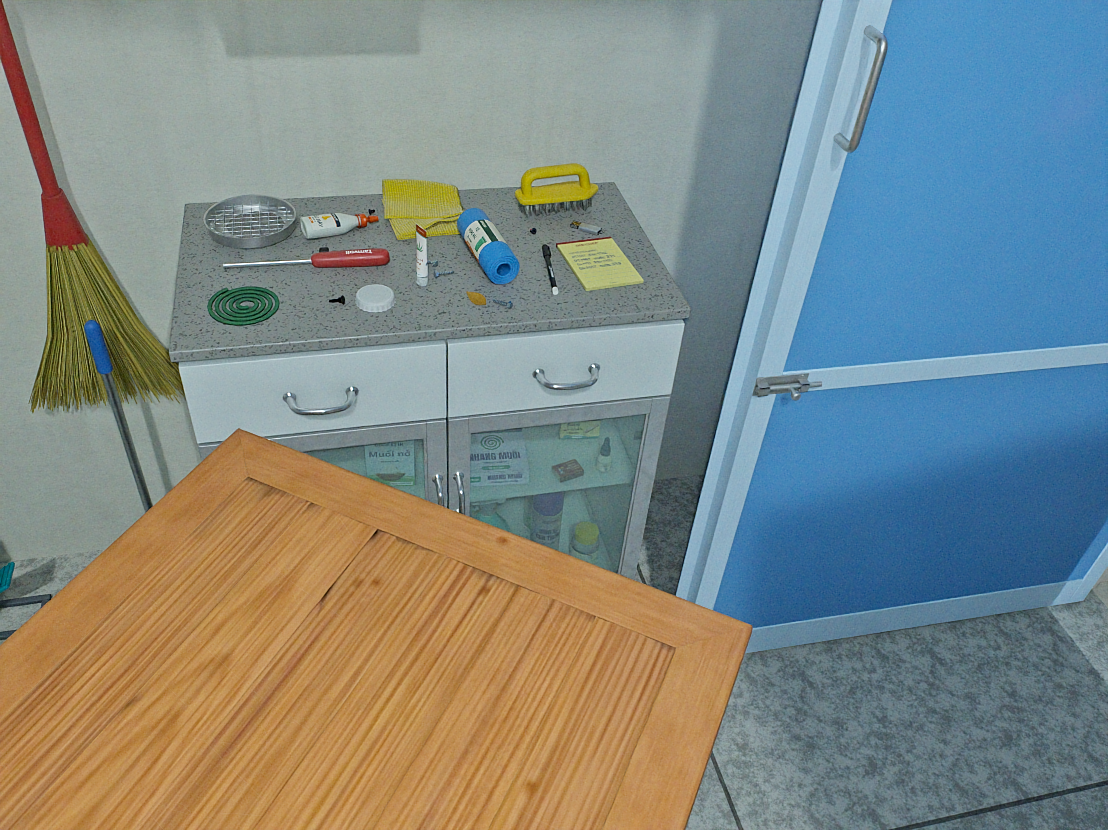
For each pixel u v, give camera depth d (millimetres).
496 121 1720
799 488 1731
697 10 1671
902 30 1168
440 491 1619
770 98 1821
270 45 1540
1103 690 2075
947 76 1226
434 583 1047
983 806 1848
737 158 1893
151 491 2105
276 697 927
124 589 1013
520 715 930
